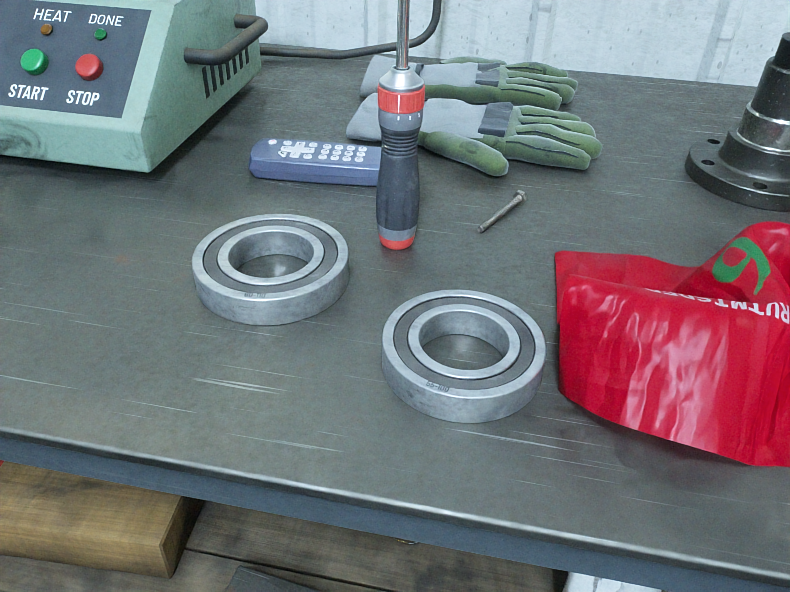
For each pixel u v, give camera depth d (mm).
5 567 988
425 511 333
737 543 320
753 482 349
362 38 946
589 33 882
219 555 1017
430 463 354
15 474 1012
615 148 676
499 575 996
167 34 578
